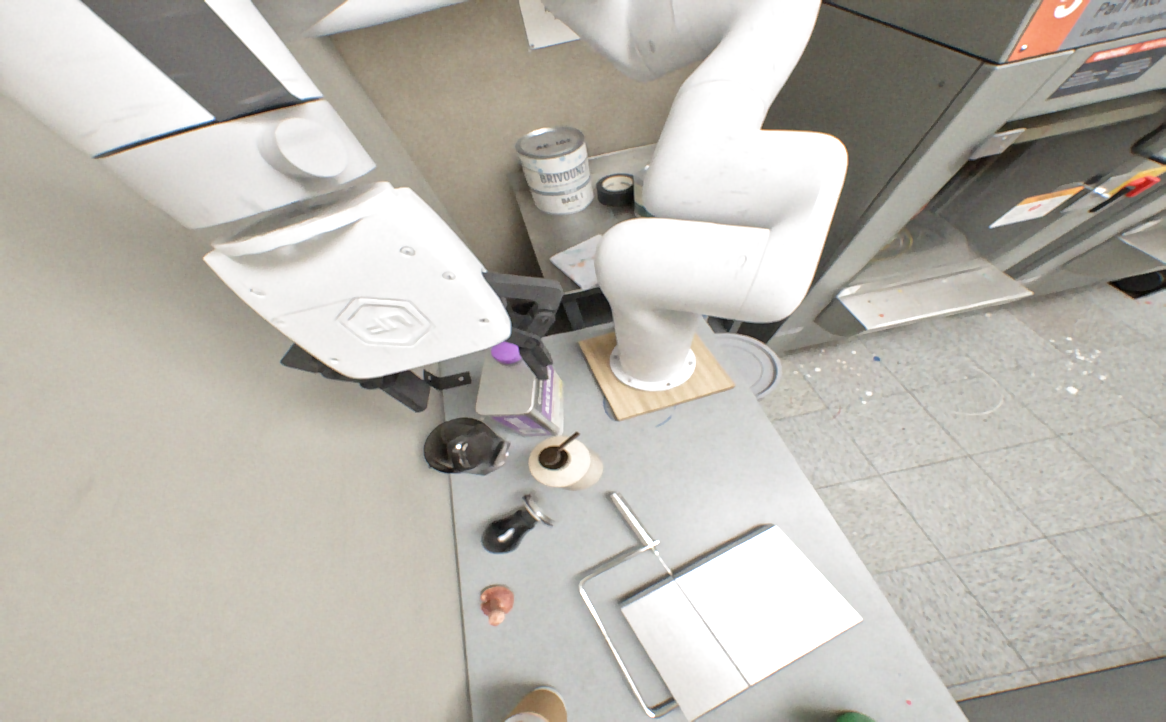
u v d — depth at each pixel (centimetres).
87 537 17.0
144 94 9.4
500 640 40.7
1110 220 97.0
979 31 46.9
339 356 18.9
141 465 19.8
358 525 33.0
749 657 35.6
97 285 20.9
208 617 20.2
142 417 20.7
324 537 29.2
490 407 38.7
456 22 72.3
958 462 120.6
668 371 49.2
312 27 18.0
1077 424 122.6
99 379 19.5
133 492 19.1
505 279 19.6
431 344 19.2
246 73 9.8
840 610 36.8
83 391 18.7
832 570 40.5
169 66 9.2
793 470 46.7
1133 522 106.4
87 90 9.1
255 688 21.1
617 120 97.6
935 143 56.7
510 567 44.5
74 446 17.7
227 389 26.0
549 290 20.3
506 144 97.5
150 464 20.2
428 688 33.9
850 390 138.5
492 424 55.4
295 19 15.0
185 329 24.7
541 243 94.7
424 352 19.6
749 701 35.6
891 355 144.3
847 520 115.3
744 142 28.0
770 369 110.9
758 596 38.2
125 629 17.1
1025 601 99.8
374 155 70.9
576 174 89.6
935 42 52.2
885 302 101.4
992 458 120.0
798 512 44.1
